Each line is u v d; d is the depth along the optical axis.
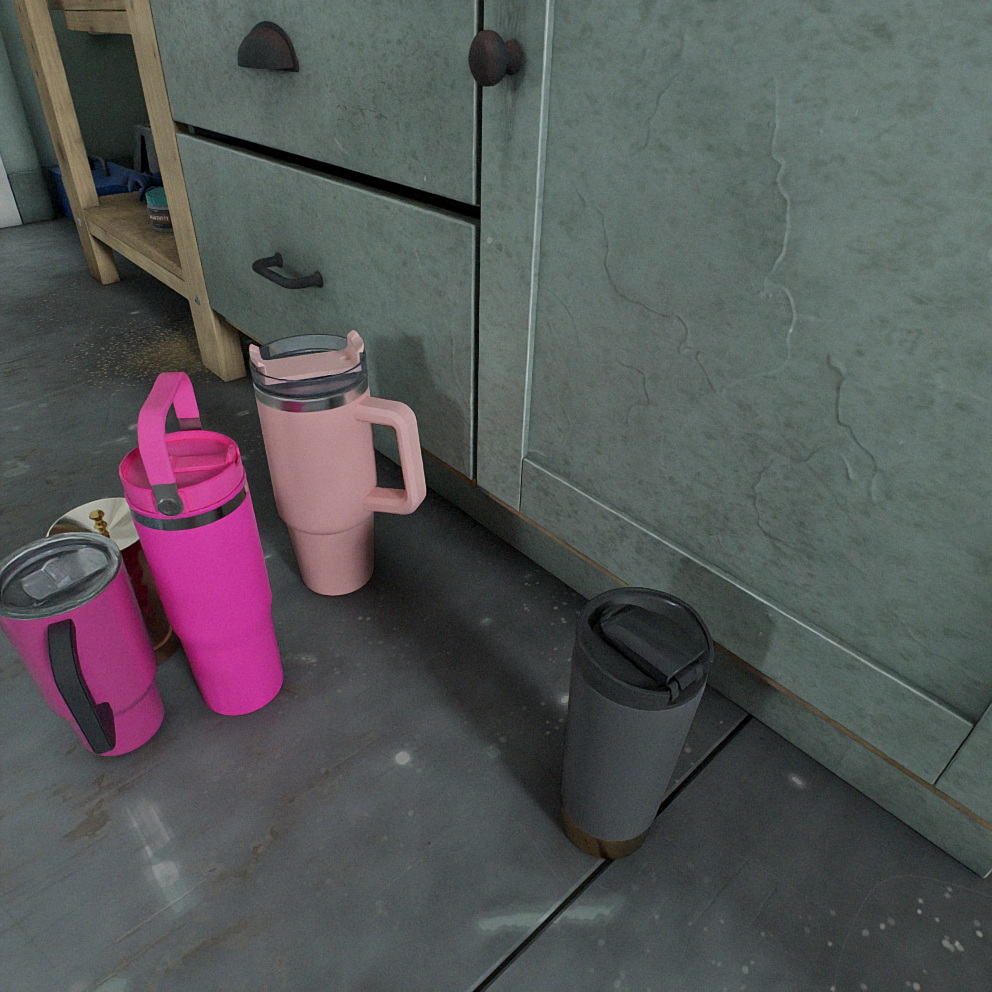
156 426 0.427
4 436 0.960
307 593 0.723
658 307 0.446
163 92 0.875
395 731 0.589
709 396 0.443
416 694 0.621
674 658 0.396
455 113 0.506
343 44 0.571
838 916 0.473
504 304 0.545
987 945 0.457
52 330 1.270
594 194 0.449
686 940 0.459
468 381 0.619
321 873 0.489
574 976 0.440
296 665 0.644
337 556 0.684
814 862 0.504
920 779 0.445
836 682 0.444
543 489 0.598
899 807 0.527
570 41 0.419
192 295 1.073
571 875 0.494
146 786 0.539
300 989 0.429
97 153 1.982
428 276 0.605
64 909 0.461
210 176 0.862
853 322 0.358
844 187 0.336
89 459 0.918
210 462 0.487
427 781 0.552
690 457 0.473
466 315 0.586
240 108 0.741
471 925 0.464
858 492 0.391
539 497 0.606
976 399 0.328
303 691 0.620
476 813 0.531
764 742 0.589
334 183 0.660
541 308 0.525
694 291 0.422
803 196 0.353
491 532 0.814
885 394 0.360
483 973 0.440
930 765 0.414
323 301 0.764
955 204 0.304
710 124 0.374
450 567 0.762
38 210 1.878
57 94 1.269
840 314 0.361
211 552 0.489
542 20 0.421
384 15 0.522
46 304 1.378
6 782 0.536
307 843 0.507
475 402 0.630
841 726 0.478
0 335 1.247
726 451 0.449
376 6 0.525
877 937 0.462
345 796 0.539
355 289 0.704
